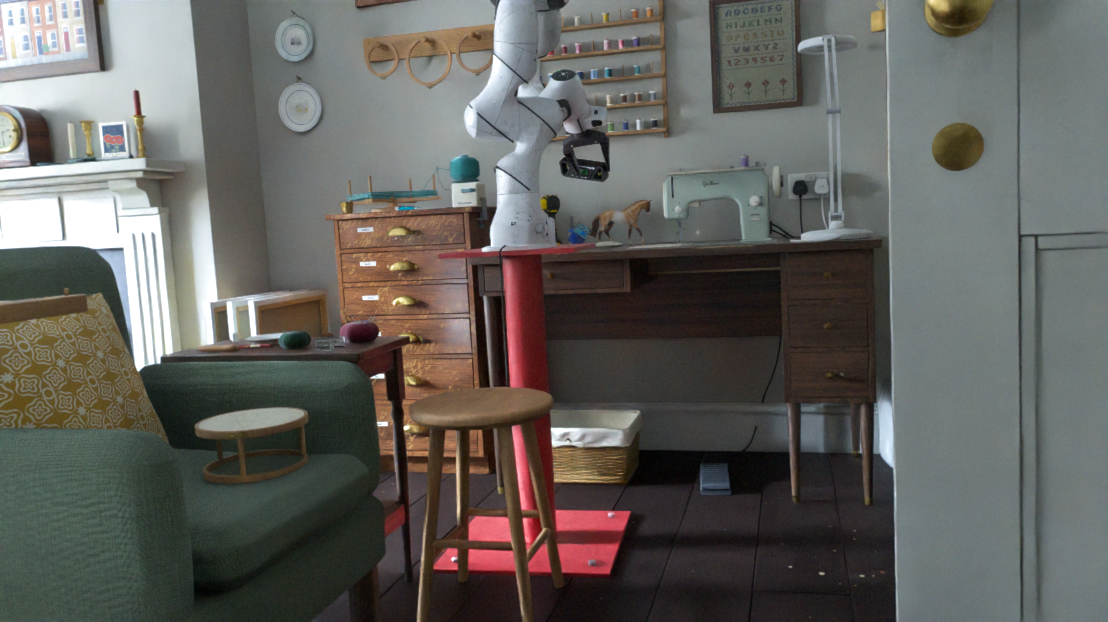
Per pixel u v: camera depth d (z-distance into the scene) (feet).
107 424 5.152
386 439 10.106
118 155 10.483
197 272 10.726
